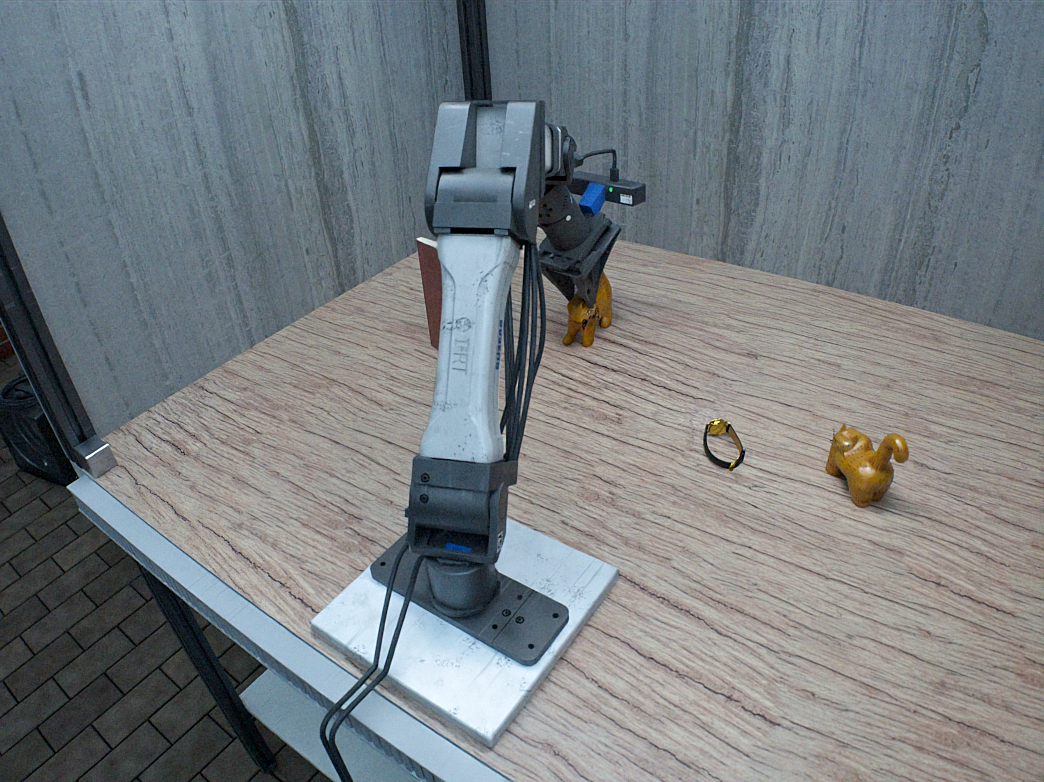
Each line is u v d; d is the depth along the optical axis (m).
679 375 0.999
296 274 1.175
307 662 0.651
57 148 0.794
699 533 0.753
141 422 0.986
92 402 0.933
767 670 0.610
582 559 0.714
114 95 0.833
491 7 1.290
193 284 1.017
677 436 0.889
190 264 1.003
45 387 0.833
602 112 1.275
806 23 0.997
